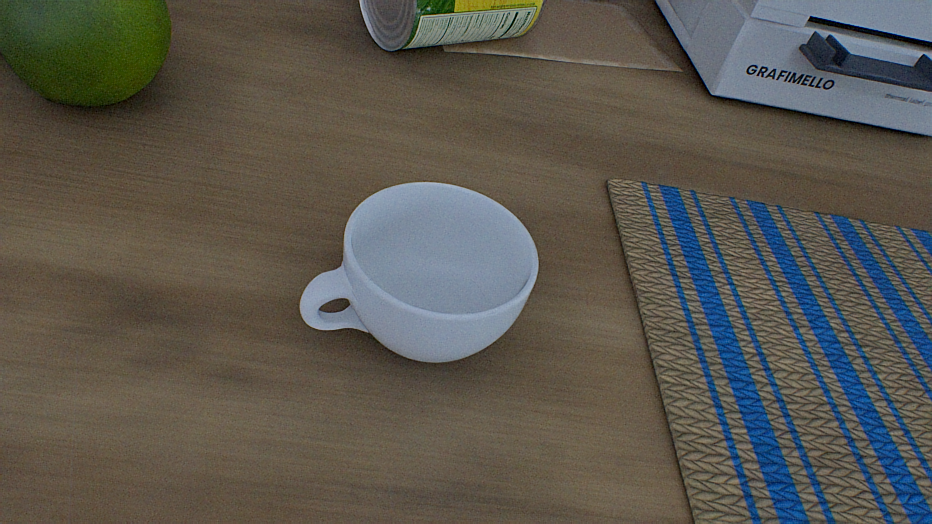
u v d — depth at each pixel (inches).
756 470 9.07
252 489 7.54
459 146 13.77
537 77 16.94
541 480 8.40
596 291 11.30
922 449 10.00
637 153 15.11
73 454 7.41
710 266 12.30
